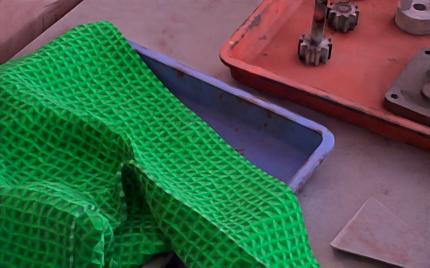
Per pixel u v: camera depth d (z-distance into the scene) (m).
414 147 0.741
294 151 0.725
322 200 0.693
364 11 0.877
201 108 0.759
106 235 0.597
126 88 0.762
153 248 0.625
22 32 0.863
